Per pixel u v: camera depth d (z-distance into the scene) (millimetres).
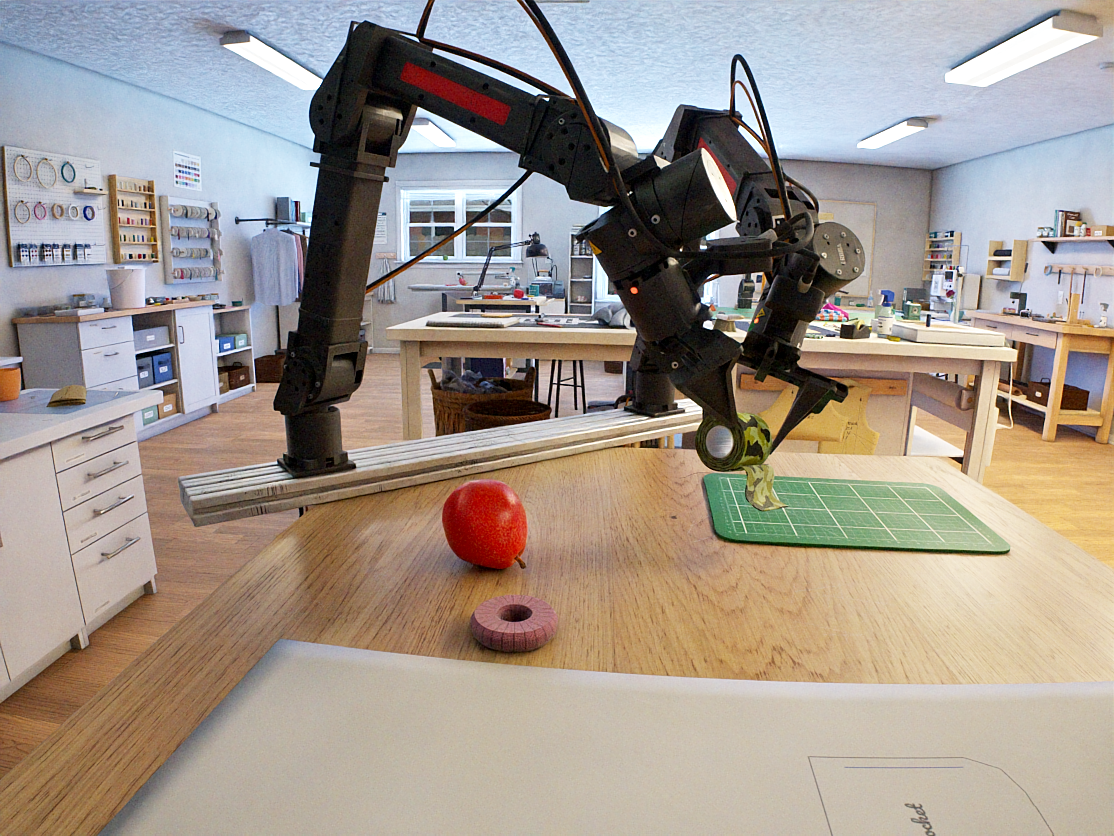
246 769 332
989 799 308
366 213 663
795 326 647
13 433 1637
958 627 481
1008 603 514
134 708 374
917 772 333
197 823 293
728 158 764
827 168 8029
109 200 4487
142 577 2248
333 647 452
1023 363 6087
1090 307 5061
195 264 5661
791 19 3427
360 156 619
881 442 2670
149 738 349
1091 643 446
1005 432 5093
